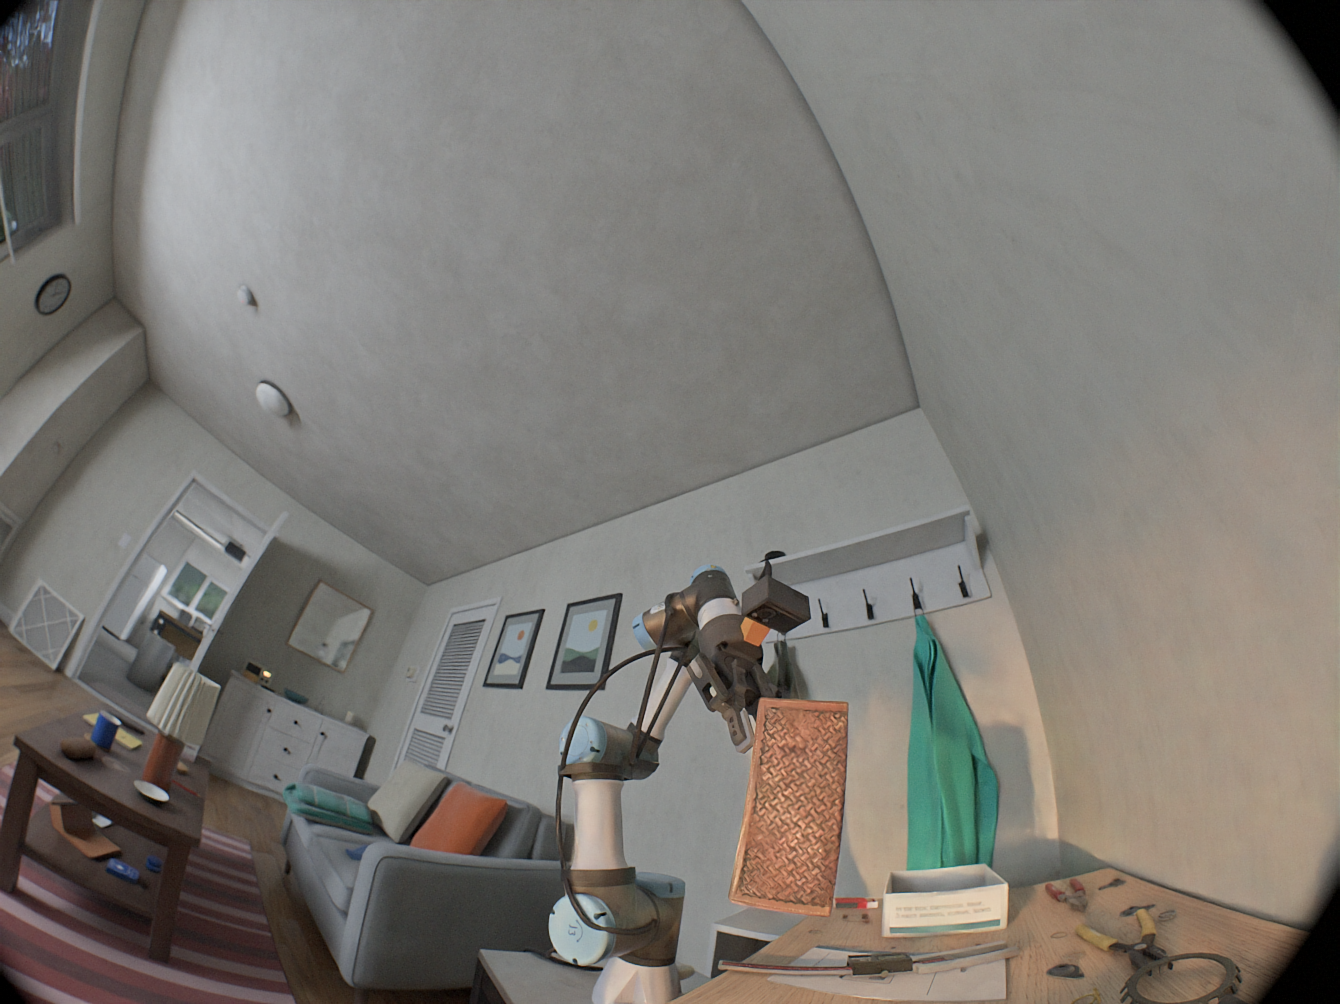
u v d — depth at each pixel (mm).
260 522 2778
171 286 1382
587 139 1000
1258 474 88
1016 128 214
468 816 1146
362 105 867
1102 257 202
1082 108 121
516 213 1209
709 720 1353
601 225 1222
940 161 409
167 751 576
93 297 1143
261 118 812
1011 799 639
